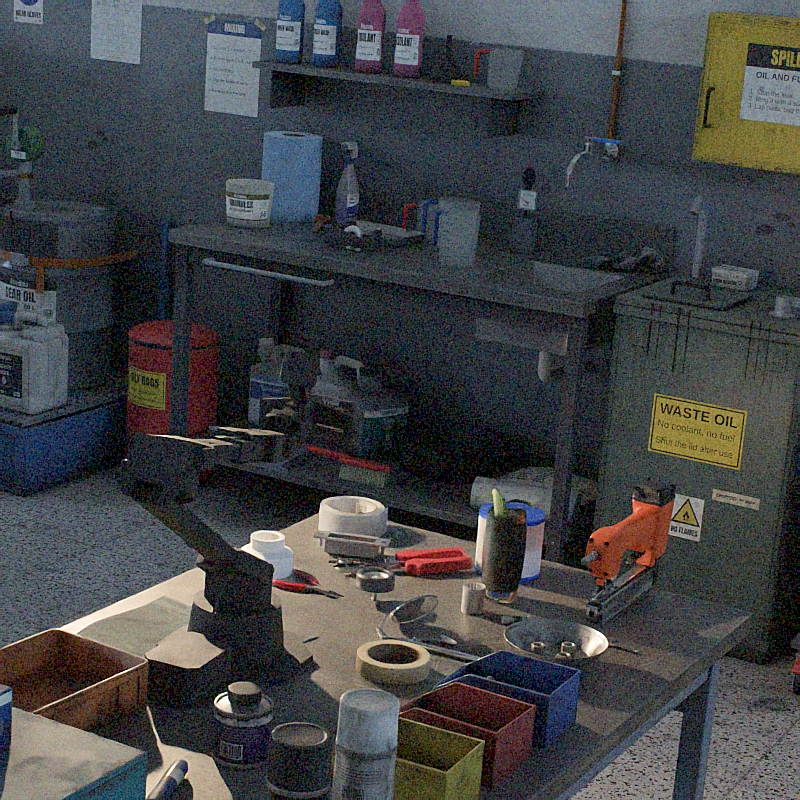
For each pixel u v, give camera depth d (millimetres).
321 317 6096
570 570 3077
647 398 4980
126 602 2792
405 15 5542
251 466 5635
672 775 4295
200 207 6242
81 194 6481
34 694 2440
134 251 6312
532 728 2357
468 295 5103
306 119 5964
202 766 2287
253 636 2557
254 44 5999
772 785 4284
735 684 4844
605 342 5313
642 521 2894
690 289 5069
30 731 1807
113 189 6407
